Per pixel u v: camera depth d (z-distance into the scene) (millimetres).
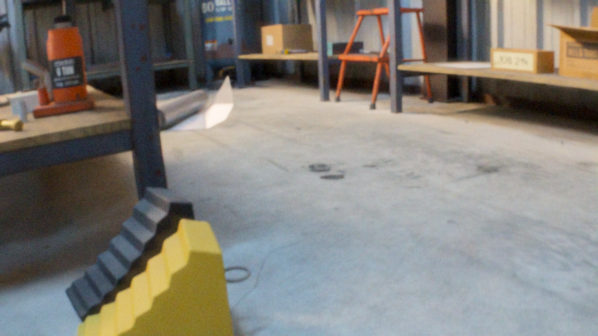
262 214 980
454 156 1338
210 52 3688
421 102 2384
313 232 877
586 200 934
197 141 1728
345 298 649
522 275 664
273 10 3977
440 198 1010
